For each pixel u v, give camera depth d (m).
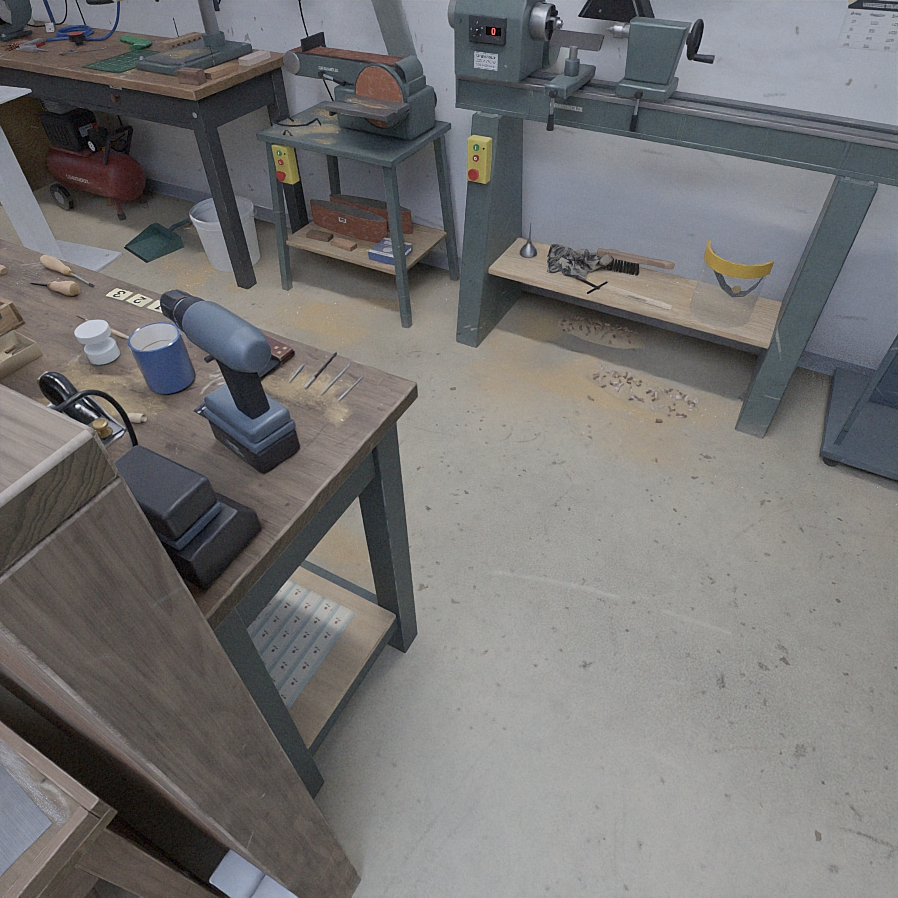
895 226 1.992
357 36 2.450
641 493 2.001
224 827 0.649
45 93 2.684
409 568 1.429
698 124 1.779
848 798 1.375
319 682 1.372
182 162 3.380
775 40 1.835
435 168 2.667
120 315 1.206
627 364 2.463
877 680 1.563
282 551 0.854
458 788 1.402
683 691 1.552
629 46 1.758
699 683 1.565
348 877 1.179
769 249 2.227
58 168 3.324
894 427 2.095
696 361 2.473
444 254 2.926
